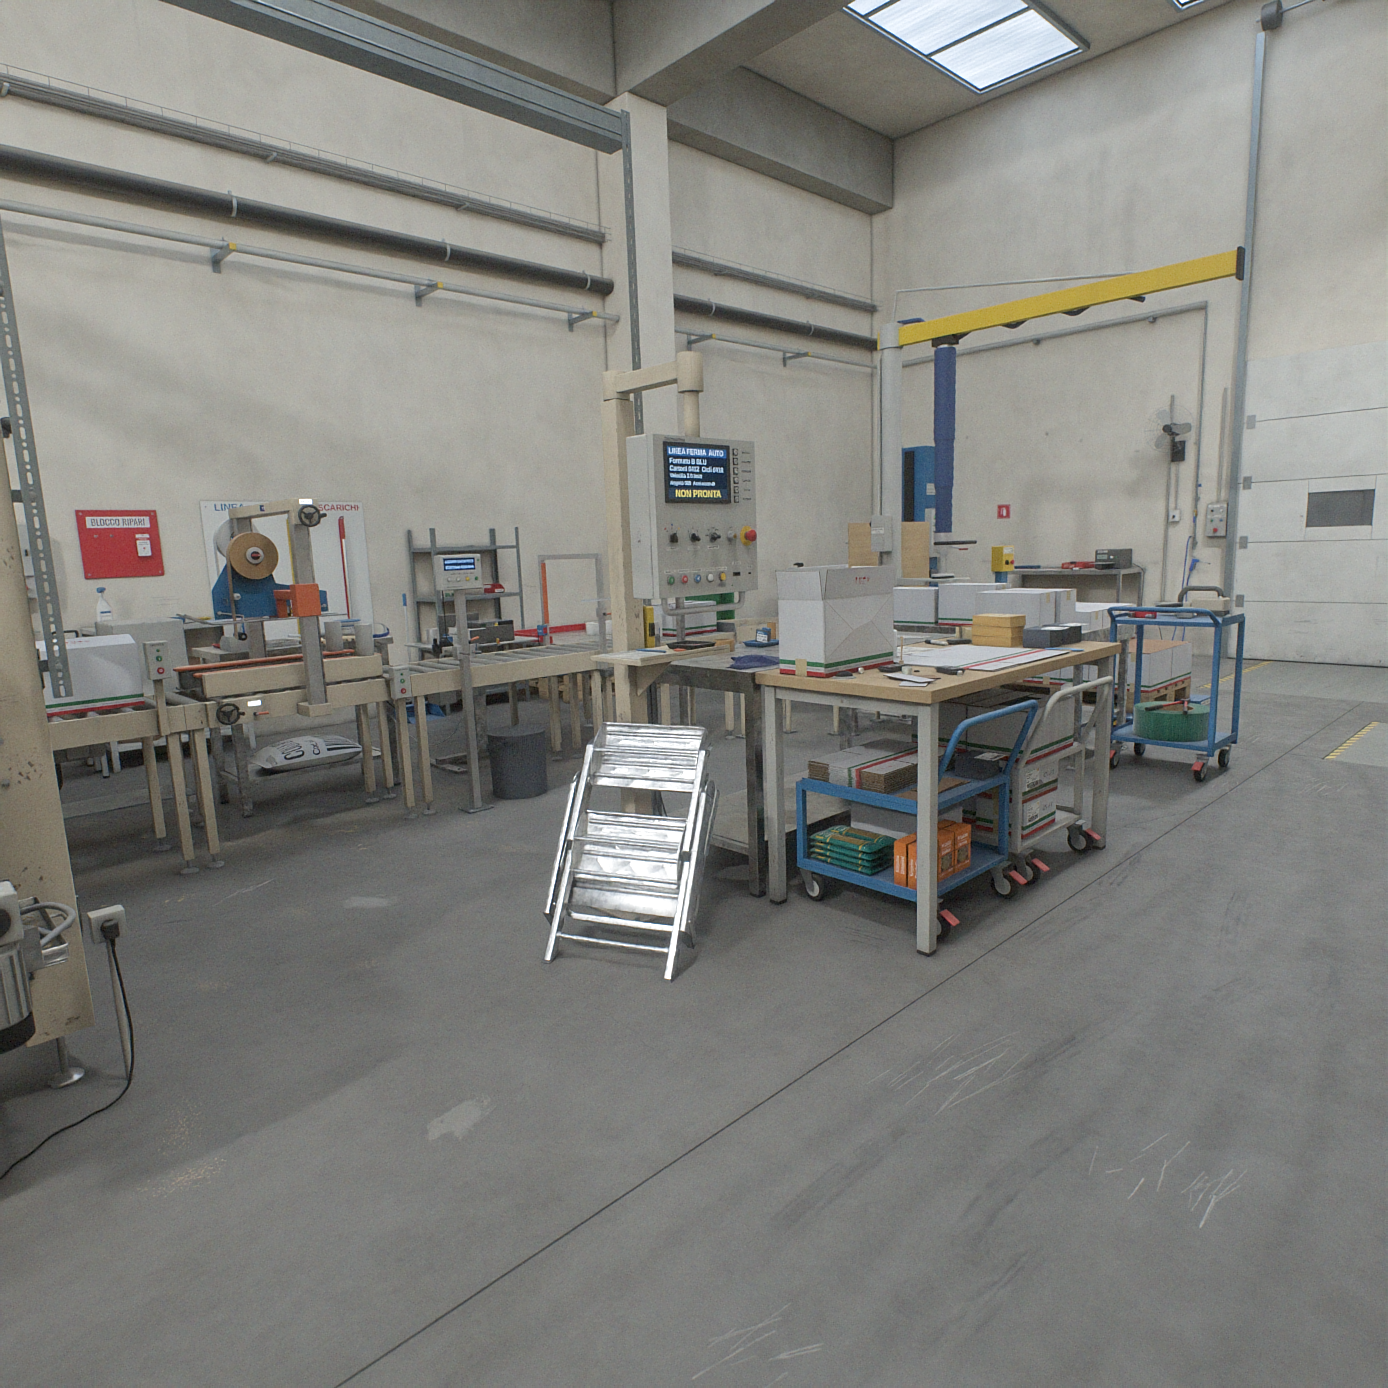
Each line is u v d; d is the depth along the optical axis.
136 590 6.065
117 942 3.135
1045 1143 1.933
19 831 2.150
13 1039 1.677
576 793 3.046
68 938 2.239
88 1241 1.751
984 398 10.403
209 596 6.378
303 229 6.471
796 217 10.200
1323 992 2.512
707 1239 1.700
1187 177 8.623
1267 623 8.592
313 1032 2.493
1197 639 9.128
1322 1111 2.005
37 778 2.164
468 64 2.705
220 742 4.839
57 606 2.125
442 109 7.220
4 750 2.115
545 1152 1.962
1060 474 9.894
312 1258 1.688
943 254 10.518
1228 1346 1.439
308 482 6.774
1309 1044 2.265
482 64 2.733
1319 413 8.069
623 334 8.341
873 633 3.096
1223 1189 1.780
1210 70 8.368
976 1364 1.424
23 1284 1.651
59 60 5.517
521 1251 1.687
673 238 8.991
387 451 7.173
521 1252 1.685
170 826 4.496
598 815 3.026
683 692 5.535
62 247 5.614
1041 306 5.576
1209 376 8.723
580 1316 1.539
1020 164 9.738
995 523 10.519
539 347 8.045
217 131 6.094
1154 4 8.180
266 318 6.465
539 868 3.714
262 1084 2.254
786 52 8.762
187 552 6.256
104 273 5.776
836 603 2.941
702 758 2.933
